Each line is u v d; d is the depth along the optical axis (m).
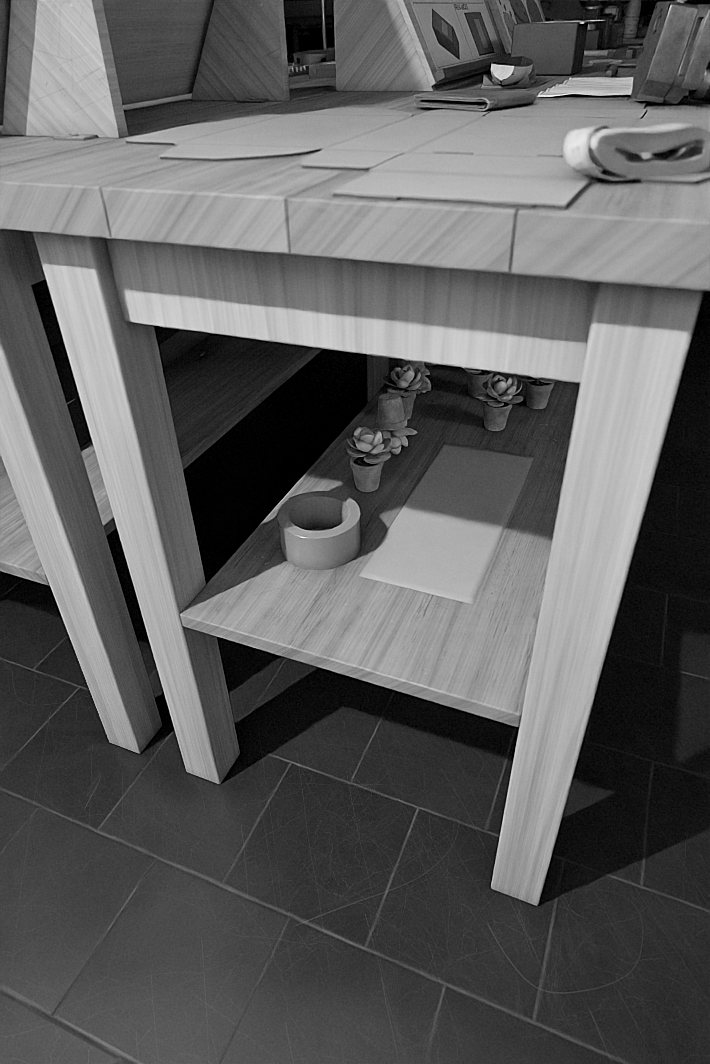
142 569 0.792
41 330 0.719
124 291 0.604
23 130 0.752
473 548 0.896
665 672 1.164
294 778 1.022
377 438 0.968
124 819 0.977
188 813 0.982
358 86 1.078
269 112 0.872
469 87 1.079
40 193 0.523
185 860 0.927
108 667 0.950
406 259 0.443
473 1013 0.775
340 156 0.561
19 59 0.708
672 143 0.445
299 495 0.917
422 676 0.726
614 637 1.232
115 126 0.708
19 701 1.155
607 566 0.547
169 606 0.812
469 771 1.023
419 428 1.161
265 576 0.864
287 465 1.740
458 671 0.730
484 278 0.478
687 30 0.744
